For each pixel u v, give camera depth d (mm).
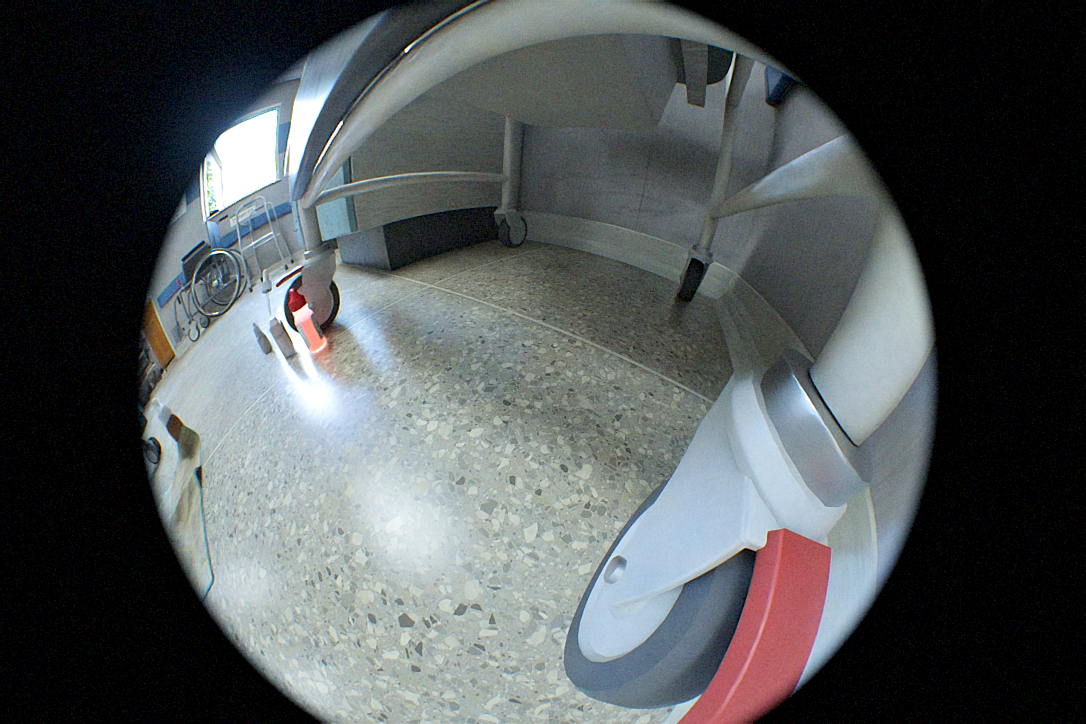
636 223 504
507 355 220
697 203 368
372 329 245
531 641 65
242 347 208
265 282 140
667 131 267
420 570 86
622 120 160
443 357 212
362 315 272
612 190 473
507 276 383
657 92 83
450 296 313
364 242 419
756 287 279
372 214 296
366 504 106
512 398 182
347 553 79
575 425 168
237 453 83
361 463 125
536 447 153
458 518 113
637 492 131
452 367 203
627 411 181
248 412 120
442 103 210
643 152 349
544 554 103
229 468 67
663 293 415
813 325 114
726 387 58
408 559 89
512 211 452
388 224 348
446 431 155
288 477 97
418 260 471
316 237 163
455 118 266
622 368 220
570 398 187
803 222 106
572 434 162
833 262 67
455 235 524
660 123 258
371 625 51
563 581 91
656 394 197
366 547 87
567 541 109
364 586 68
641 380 210
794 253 145
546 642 64
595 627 52
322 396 160
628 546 69
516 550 103
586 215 566
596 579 84
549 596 85
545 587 89
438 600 76
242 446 91
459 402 175
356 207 257
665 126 258
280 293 444
